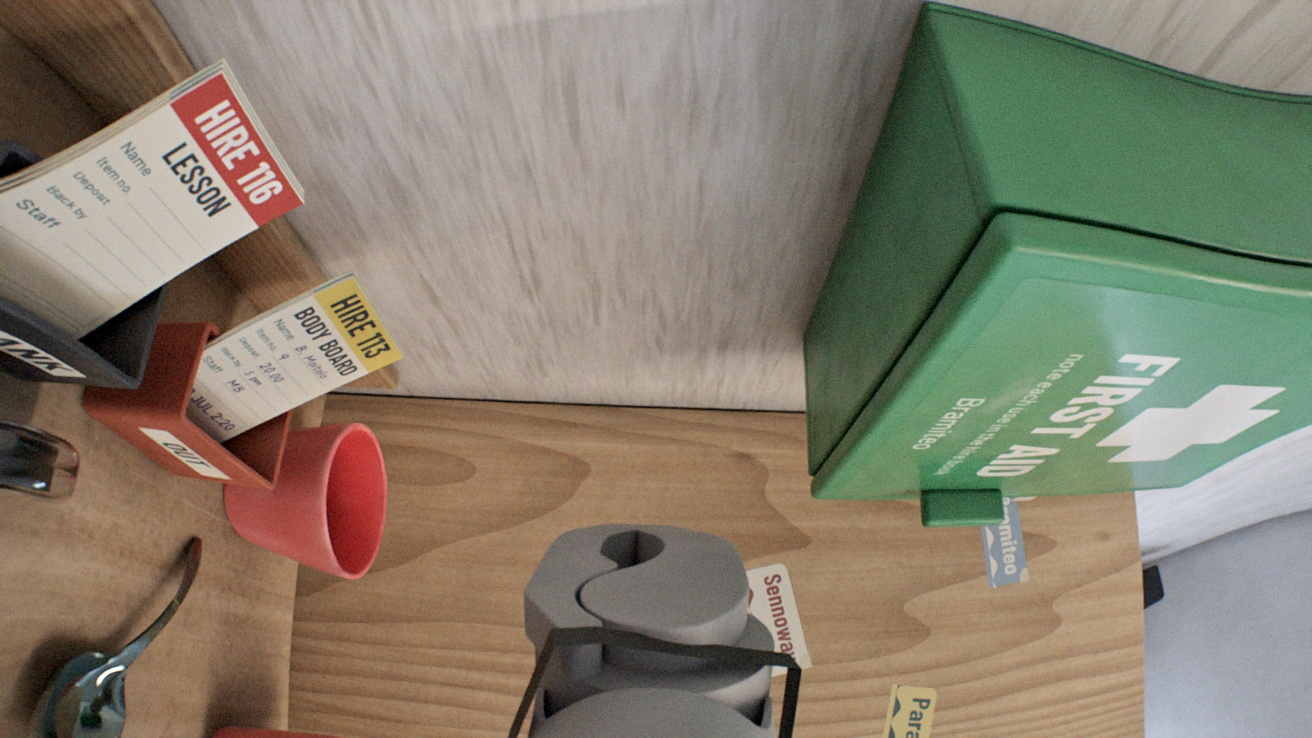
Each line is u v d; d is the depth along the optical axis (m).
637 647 0.157
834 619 0.563
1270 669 1.273
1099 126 0.209
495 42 0.268
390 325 0.513
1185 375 0.256
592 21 0.259
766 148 0.328
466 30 0.261
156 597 0.322
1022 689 0.529
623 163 0.342
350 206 0.374
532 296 0.468
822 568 0.581
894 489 0.429
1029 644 0.547
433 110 0.306
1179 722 1.539
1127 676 0.524
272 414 0.362
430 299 0.475
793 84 0.287
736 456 0.622
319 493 0.398
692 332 0.508
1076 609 0.557
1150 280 0.191
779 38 0.263
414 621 0.558
